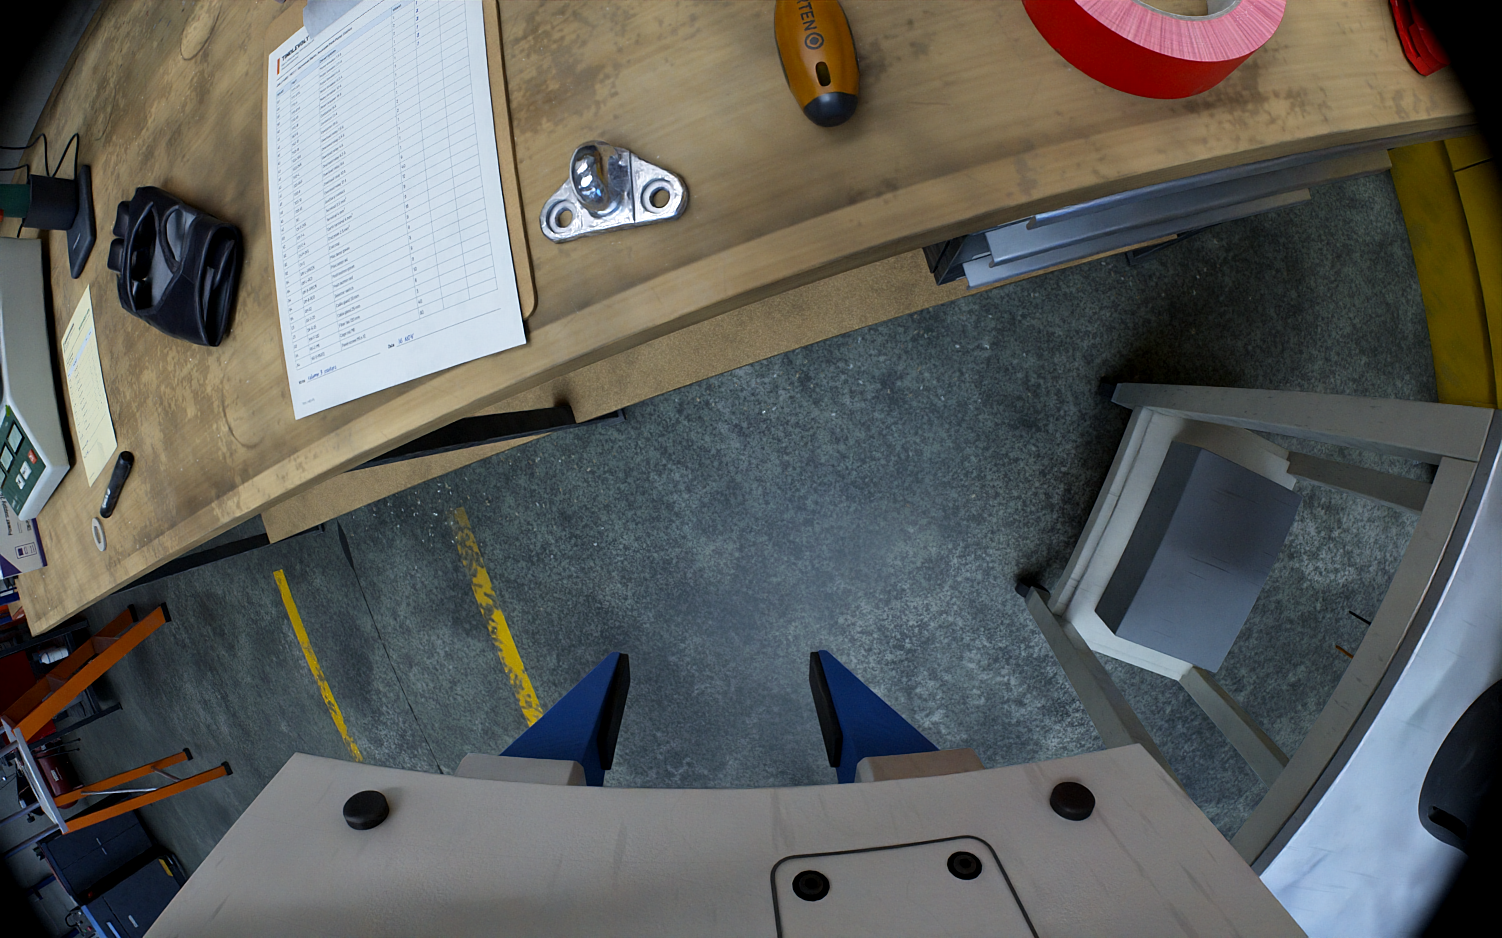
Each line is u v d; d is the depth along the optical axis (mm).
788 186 244
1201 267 904
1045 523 1072
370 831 57
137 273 357
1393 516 847
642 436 1253
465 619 1481
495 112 268
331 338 320
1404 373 795
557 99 262
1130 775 66
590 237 271
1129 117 199
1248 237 863
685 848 60
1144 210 375
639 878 56
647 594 1319
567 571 1364
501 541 1400
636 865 58
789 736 1294
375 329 310
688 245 260
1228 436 763
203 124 338
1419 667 233
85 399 461
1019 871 54
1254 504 684
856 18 221
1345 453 868
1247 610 708
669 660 1336
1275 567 950
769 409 1174
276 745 1942
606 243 269
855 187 237
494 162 271
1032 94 209
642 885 55
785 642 1254
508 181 273
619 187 254
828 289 912
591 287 275
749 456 1201
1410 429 284
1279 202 432
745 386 1178
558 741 98
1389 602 271
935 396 1087
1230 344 913
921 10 213
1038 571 1090
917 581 1158
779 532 1214
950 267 542
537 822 63
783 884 55
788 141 240
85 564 534
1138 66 175
